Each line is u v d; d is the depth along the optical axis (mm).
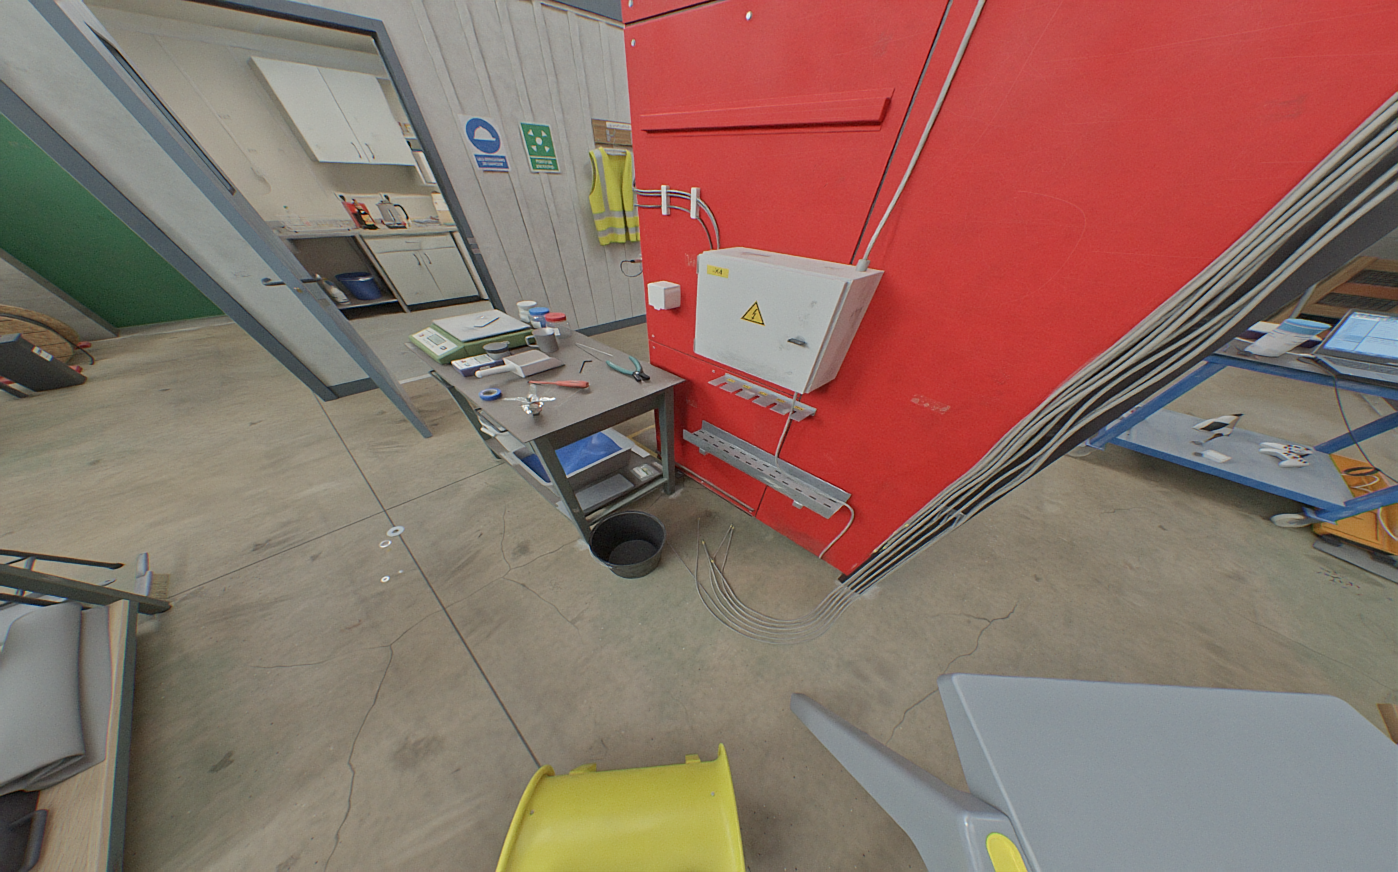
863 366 794
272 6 1398
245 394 2346
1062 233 486
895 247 622
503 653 1154
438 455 1923
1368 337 1450
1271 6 323
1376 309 3175
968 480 745
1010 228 515
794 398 894
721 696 1080
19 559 1155
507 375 1158
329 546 1450
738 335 809
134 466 1779
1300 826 441
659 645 1190
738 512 1670
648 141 814
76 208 2672
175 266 1615
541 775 750
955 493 774
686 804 680
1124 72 388
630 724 1018
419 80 1760
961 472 789
